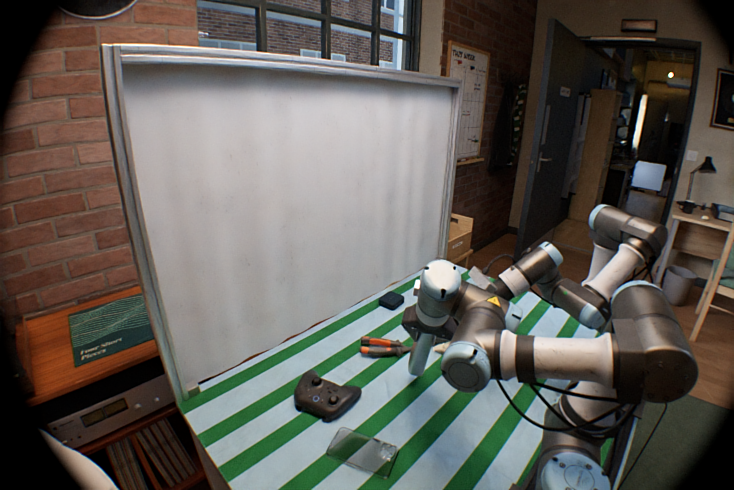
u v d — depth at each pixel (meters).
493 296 0.522
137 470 0.948
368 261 1.220
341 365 0.932
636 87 7.777
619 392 0.338
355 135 1.018
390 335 1.062
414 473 0.644
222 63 0.658
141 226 0.626
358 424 0.754
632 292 0.425
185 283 0.759
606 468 0.605
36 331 0.905
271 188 0.859
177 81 0.637
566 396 0.492
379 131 1.090
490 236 3.655
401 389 0.857
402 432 0.737
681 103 8.456
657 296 0.403
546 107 2.534
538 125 2.568
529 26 3.169
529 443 0.706
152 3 1.025
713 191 2.593
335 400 0.759
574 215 4.546
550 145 2.824
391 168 1.179
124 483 0.922
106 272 1.139
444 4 2.143
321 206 0.996
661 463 1.270
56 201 0.972
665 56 7.678
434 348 1.004
